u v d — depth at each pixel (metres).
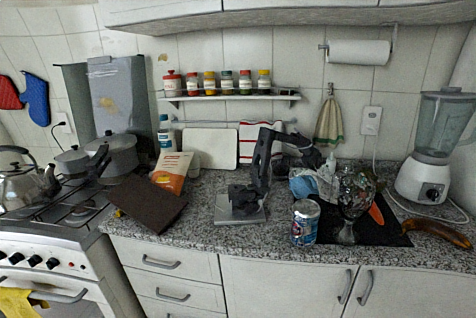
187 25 0.710
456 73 0.721
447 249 0.514
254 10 0.555
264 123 0.892
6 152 1.254
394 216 0.642
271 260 0.596
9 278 0.757
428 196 0.649
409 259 0.495
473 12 0.576
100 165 0.724
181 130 1.037
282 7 0.531
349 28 0.749
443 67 0.740
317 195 0.778
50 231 0.644
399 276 0.548
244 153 0.957
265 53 0.841
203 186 0.867
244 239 0.599
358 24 0.710
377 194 0.762
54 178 0.776
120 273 0.772
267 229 0.634
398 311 0.605
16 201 0.688
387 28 0.725
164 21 0.613
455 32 0.694
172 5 0.563
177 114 1.008
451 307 0.562
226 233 0.622
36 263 0.674
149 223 0.624
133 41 0.900
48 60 1.006
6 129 1.250
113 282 0.733
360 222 0.631
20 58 1.029
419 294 0.563
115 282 0.744
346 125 0.898
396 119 0.847
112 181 0.857
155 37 0.880
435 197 0.631
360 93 0.836
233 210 0.676
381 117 0.857
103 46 0.930
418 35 0.715
